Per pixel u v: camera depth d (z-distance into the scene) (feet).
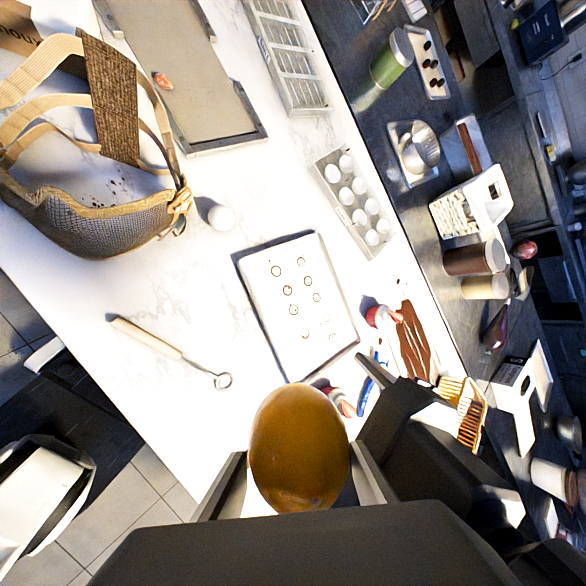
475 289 2.430
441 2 6.363
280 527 0.190
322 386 1.485
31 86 0.734
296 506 0.303
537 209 5.795
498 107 5.341
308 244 1.528
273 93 1.527
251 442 0.373
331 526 0.188
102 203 0.999
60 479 1.435
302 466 0.311
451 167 2.713
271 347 1.332
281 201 1.471
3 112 0.873
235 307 1.249
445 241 2.498
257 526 0.192
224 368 1.187
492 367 2.765
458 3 4.941
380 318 1.620
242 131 1.374
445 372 2.233
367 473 0.301
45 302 0.878
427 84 2.636
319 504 0.296
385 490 0.267
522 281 3.223
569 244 5.586
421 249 2.241
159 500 3.257
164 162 1.142
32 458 1.409
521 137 5.321
